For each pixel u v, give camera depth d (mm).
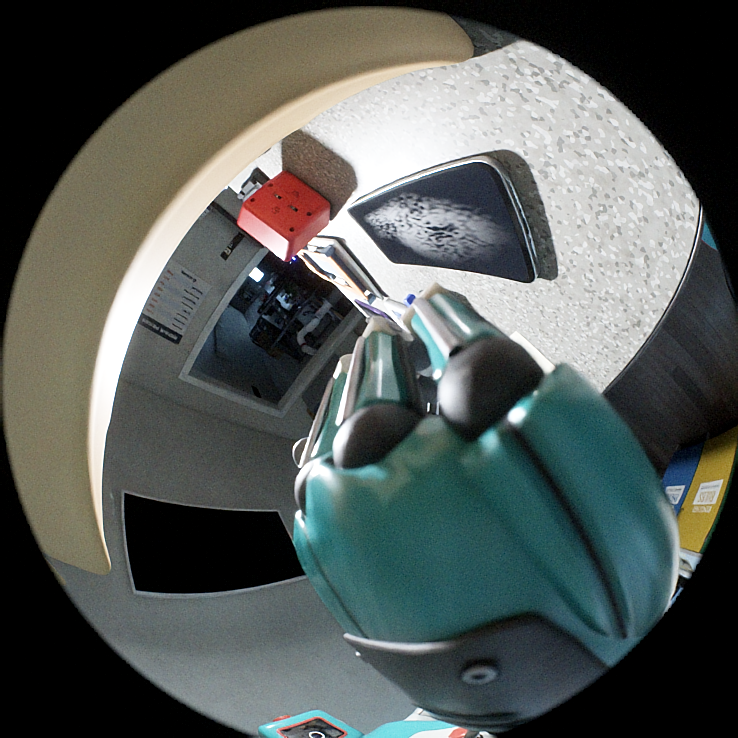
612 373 91
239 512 1262
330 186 152
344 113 64
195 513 971
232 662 311
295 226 172
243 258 1422
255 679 275
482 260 112
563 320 105
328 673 507
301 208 169
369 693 412
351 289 375
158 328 1237
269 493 1727
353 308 2448
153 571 451
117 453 764
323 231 270
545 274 90
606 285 59
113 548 350
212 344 3153
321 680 437
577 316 91
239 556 958
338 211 190
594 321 81
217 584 685
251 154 54
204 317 1468
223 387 1916
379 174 107
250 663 364
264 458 2088
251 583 843
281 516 1528
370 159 97
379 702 340
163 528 703
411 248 156
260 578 917
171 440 1285
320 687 381
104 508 454
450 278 174
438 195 88
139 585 318
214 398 1876
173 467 1131
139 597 273
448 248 126
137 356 1192
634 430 993
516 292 123
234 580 785
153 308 1136
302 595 1023
